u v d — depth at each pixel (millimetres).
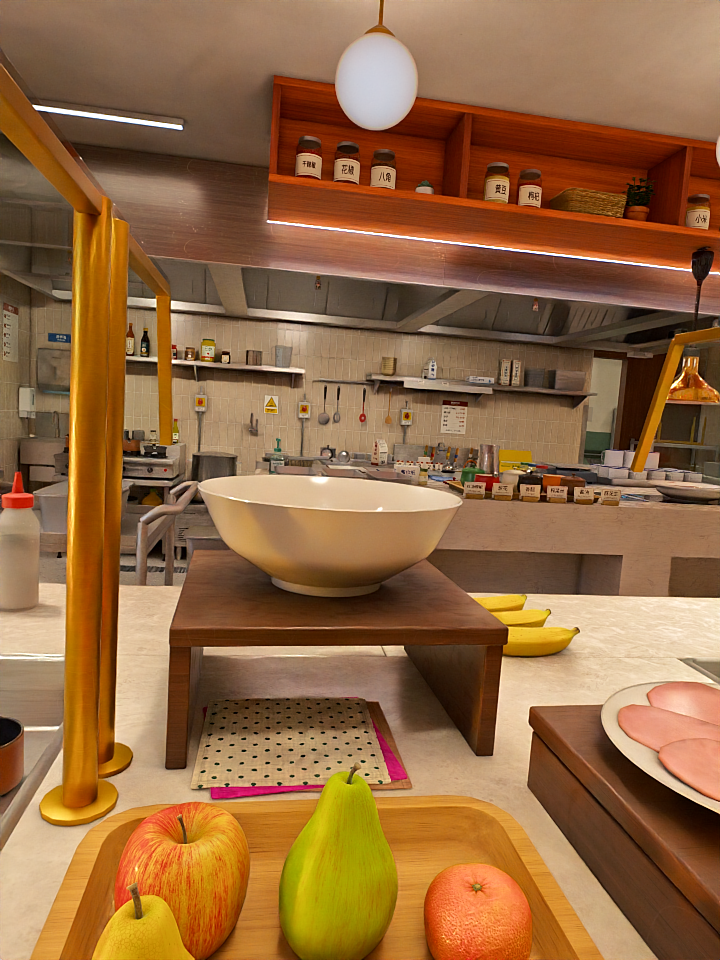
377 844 370
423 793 548
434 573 782
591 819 467
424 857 462
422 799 488
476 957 346
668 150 2908
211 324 5598
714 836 401
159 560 4989
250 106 2822
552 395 6169
